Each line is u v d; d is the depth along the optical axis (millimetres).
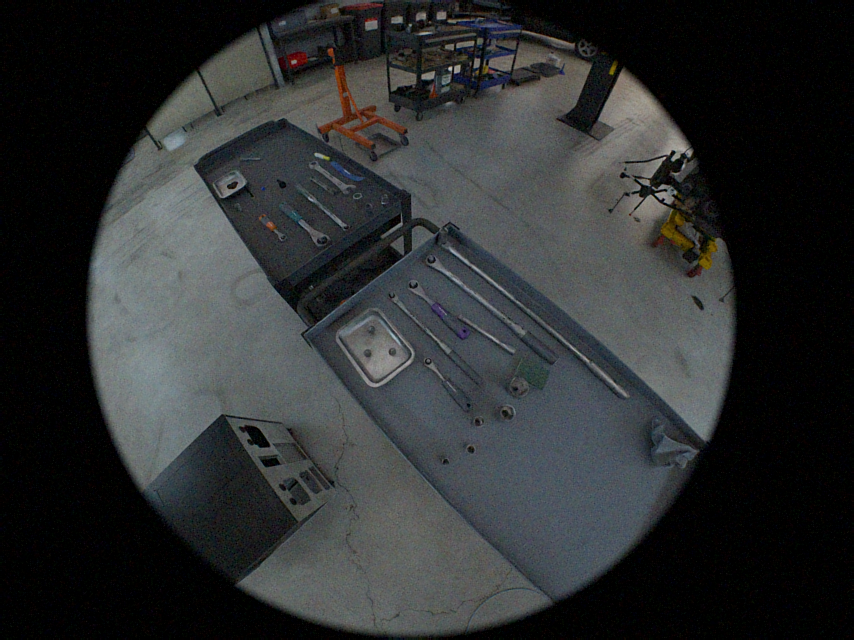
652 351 1400
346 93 2147
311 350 1444
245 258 1762
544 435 481
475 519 417
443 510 1079
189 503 650
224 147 950
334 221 723
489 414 504
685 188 1385
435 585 923
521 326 563
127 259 1827
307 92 3211
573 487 432
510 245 1776
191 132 2914
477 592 901
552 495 428
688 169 1289
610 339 1445
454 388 513
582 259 1724
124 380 1336
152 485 663
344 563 968
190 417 1255
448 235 717
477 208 1948
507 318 576
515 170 2193
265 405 1301
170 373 1369
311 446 1212
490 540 398
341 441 1226
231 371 1384
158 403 1281
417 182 2098
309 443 1219
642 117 3093
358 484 1135
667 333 1452
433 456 471
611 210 1883
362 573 949
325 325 582
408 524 1053
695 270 1574
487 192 2039
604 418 489
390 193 773
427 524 1052
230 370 1387
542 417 497
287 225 722
